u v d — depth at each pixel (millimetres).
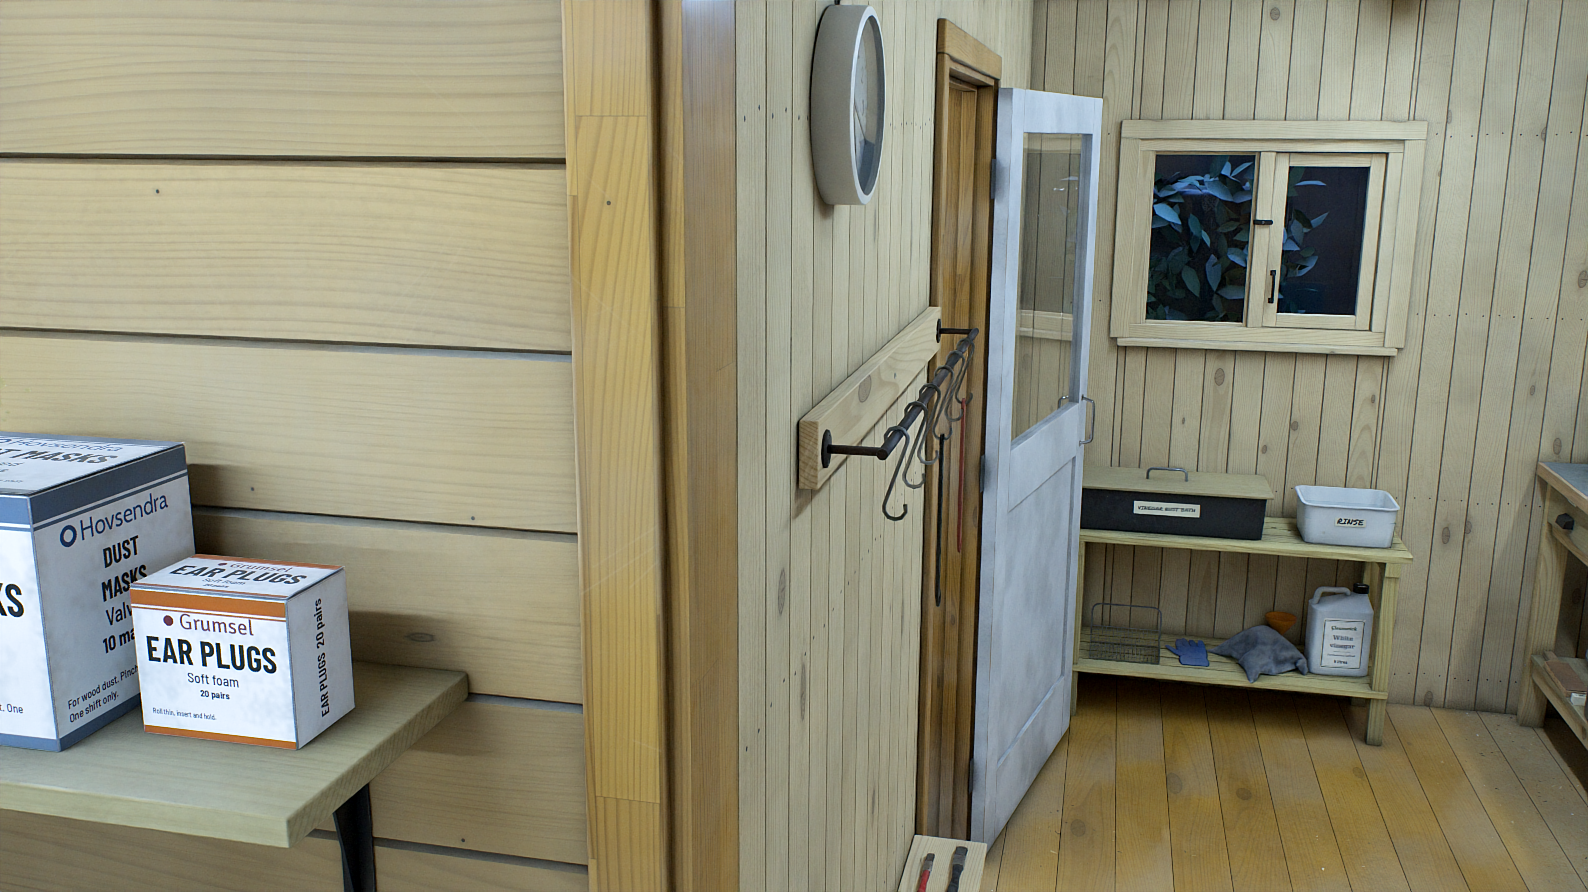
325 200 826
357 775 747
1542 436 4223
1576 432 4198
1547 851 3570
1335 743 4202
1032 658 3810
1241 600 4549
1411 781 3956
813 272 1354
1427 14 4046
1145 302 4440
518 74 781
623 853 858
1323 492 4333
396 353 838
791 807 1393
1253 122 4208
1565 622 4325
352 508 868
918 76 1971
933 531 2328
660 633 820
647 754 839
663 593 818
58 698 752
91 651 775
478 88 788
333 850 930
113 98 845
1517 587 4336
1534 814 3766
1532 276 4132
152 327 874
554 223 795
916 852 2356
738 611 1141
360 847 920
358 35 798
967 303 3184
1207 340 4392
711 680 881
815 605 1455
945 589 3360
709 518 856
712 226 827
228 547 896
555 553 841
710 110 810
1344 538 4135
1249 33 4169
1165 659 4397
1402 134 4119
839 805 1667
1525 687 4305
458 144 798
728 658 920
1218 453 4462
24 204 876
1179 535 4253
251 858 948
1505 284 4155
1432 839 3628
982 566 3326
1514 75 4027
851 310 1563
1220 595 4561
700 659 854
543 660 860
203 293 860
